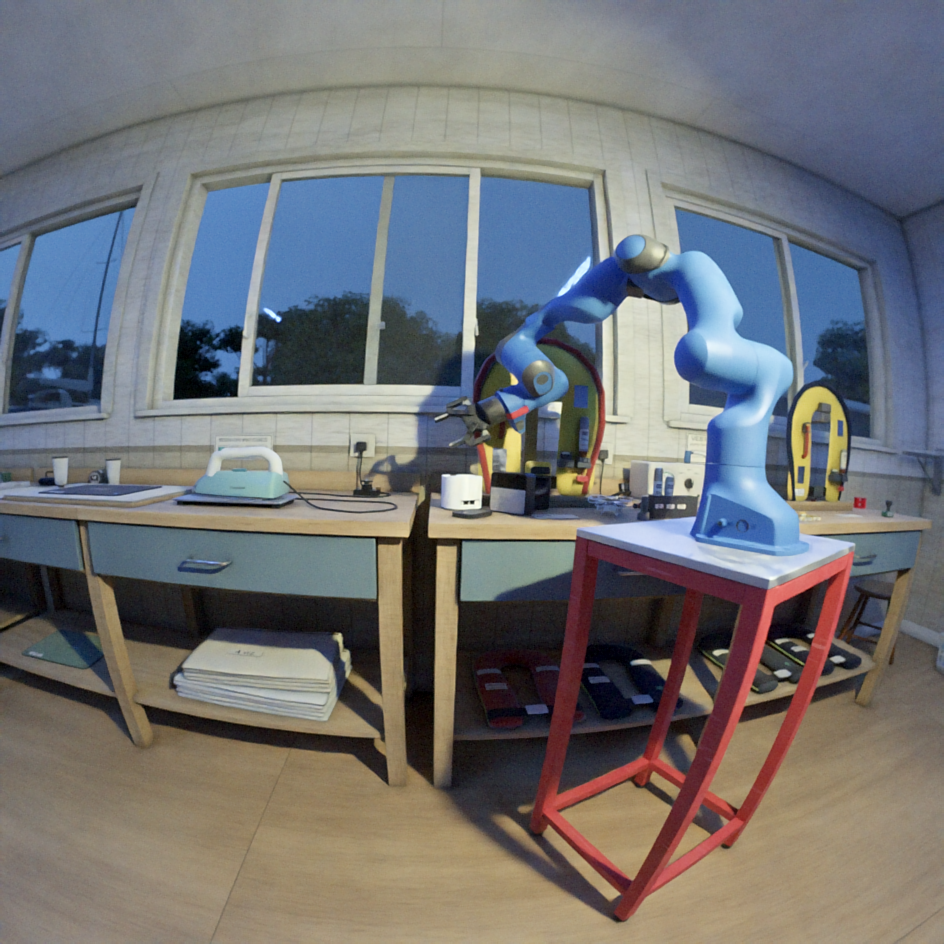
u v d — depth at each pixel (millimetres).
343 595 966
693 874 653
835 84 798
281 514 970
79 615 1474
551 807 854
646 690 1229
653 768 989
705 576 537
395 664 1013
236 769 1032
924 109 667
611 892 645
